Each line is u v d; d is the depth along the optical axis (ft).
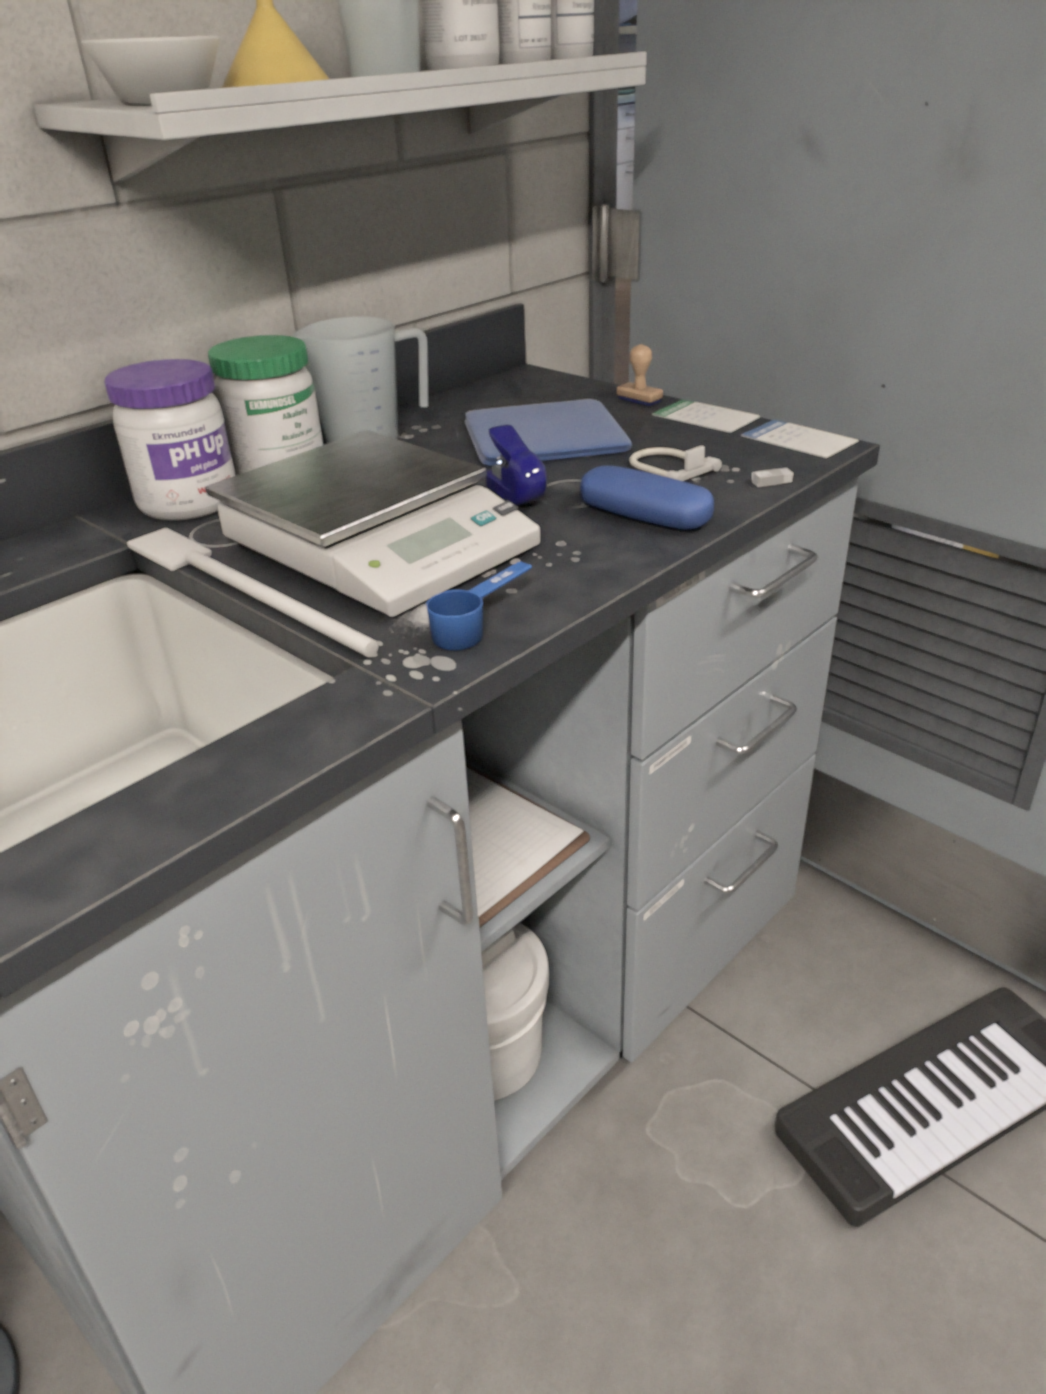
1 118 3.281
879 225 4.412
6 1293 4.404
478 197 4.791
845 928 5.941
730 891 4.621
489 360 5.162
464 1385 4.043
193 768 2.532
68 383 3.721
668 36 4.737
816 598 4.460
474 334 5.025
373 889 2.916
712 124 4.760
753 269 4.916
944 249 4.265
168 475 3.676
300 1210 3.229
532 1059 4.660
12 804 3.623
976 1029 5.160
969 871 5.493
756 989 5.595
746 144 4.684
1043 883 5.200
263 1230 3.121
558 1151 4.843
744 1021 5.423
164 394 3.537
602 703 3.814
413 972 3.215
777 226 4.740
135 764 3.822
